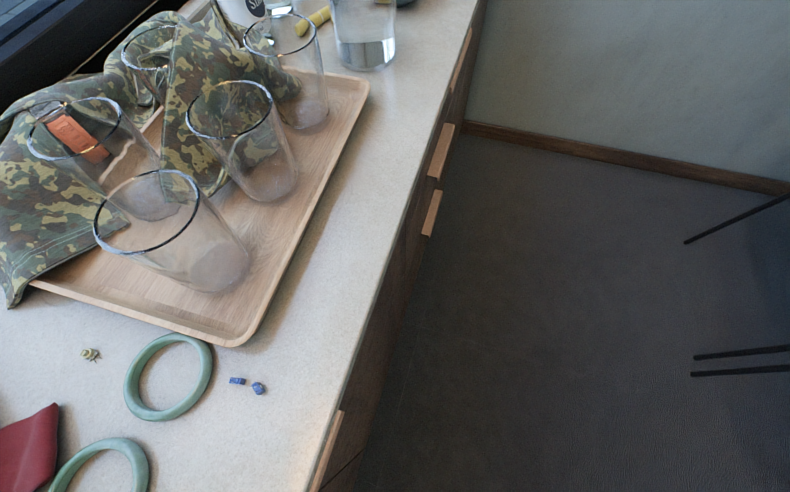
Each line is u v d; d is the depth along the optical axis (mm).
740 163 1334
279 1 516
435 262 1298
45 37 425
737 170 1364
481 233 1353
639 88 1202
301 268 331
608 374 1095
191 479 251
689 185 1440
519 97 1372
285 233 343
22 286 302
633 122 1319
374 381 717
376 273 326
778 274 1242
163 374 287
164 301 312
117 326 308
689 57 1074
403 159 394
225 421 269
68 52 451
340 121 417
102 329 307
